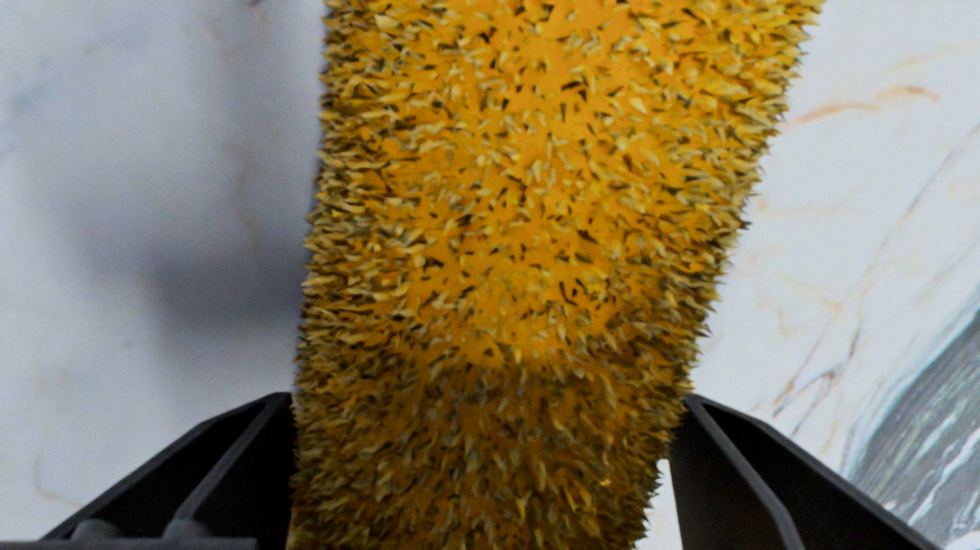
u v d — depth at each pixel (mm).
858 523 93
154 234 134
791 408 184
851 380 183
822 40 140
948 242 168
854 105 148
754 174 87
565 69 70
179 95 124
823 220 159
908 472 203
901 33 142
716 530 97
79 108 122
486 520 94
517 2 68
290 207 136
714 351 171
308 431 108
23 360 140
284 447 114
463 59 72
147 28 118
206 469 106
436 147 77
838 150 152
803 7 83
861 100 148
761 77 81
